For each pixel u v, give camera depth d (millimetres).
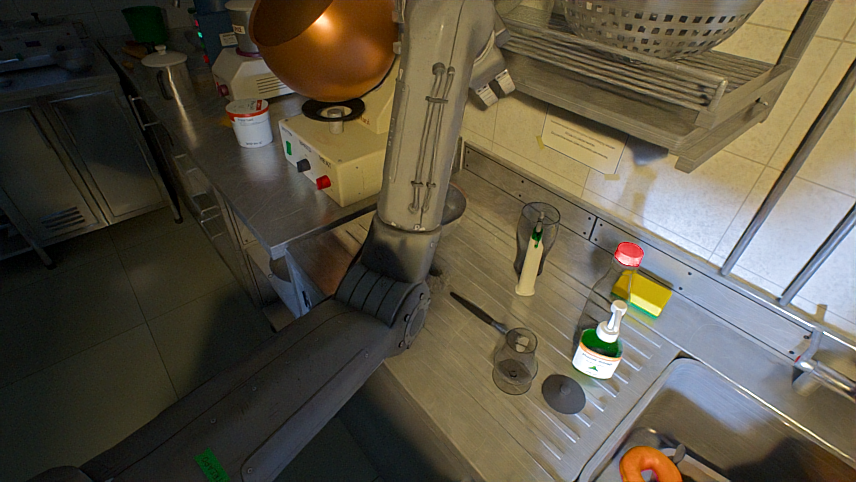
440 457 786
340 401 393
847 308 705
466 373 752
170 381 1668
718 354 794
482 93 563
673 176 839
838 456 654
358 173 1093
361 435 1268
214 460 282
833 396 733
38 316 1895
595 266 973
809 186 679
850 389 672
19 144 1780
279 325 1686
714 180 784
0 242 2020
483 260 984
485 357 775
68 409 1568
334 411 389
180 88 1562
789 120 665
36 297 1980
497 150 1185
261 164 1284
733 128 588
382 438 1078
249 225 1068
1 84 1680
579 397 710
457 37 406
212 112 1564
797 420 697
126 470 256
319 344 385
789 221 719
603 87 694
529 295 896
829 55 602
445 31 400
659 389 747
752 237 751
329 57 902
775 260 759
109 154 2010
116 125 1971
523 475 619
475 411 693
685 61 629
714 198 796
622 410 706
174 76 1528
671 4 485
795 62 615
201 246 2290
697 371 782
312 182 1215
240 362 353
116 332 1840
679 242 884
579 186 1021
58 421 1533
